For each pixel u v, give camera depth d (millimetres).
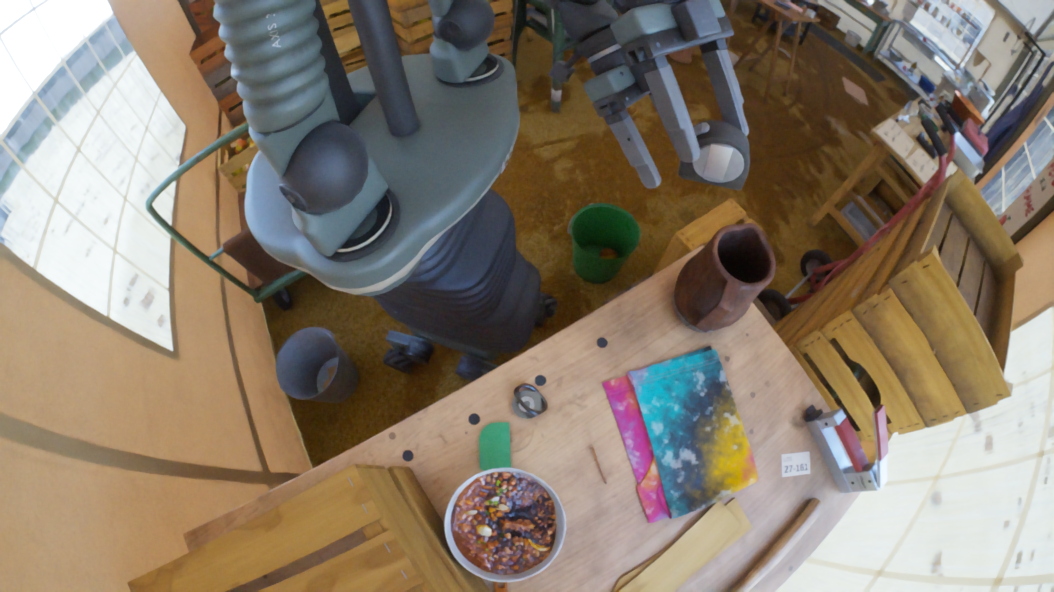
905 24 2382
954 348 344
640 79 378
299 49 229
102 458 382
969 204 467
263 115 254
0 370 180
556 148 1997
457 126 554
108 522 317
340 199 371
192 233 1153
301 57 234
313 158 328
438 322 1019
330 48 465
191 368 855
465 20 496
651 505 495
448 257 737
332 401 1334
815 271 1533
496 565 423
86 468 328
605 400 572
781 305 1380
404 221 472
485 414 563
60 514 212
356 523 318
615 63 373
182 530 504
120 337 584
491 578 402
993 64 1598
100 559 248
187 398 774
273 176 523
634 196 1848
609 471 525
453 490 512
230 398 996
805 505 479
